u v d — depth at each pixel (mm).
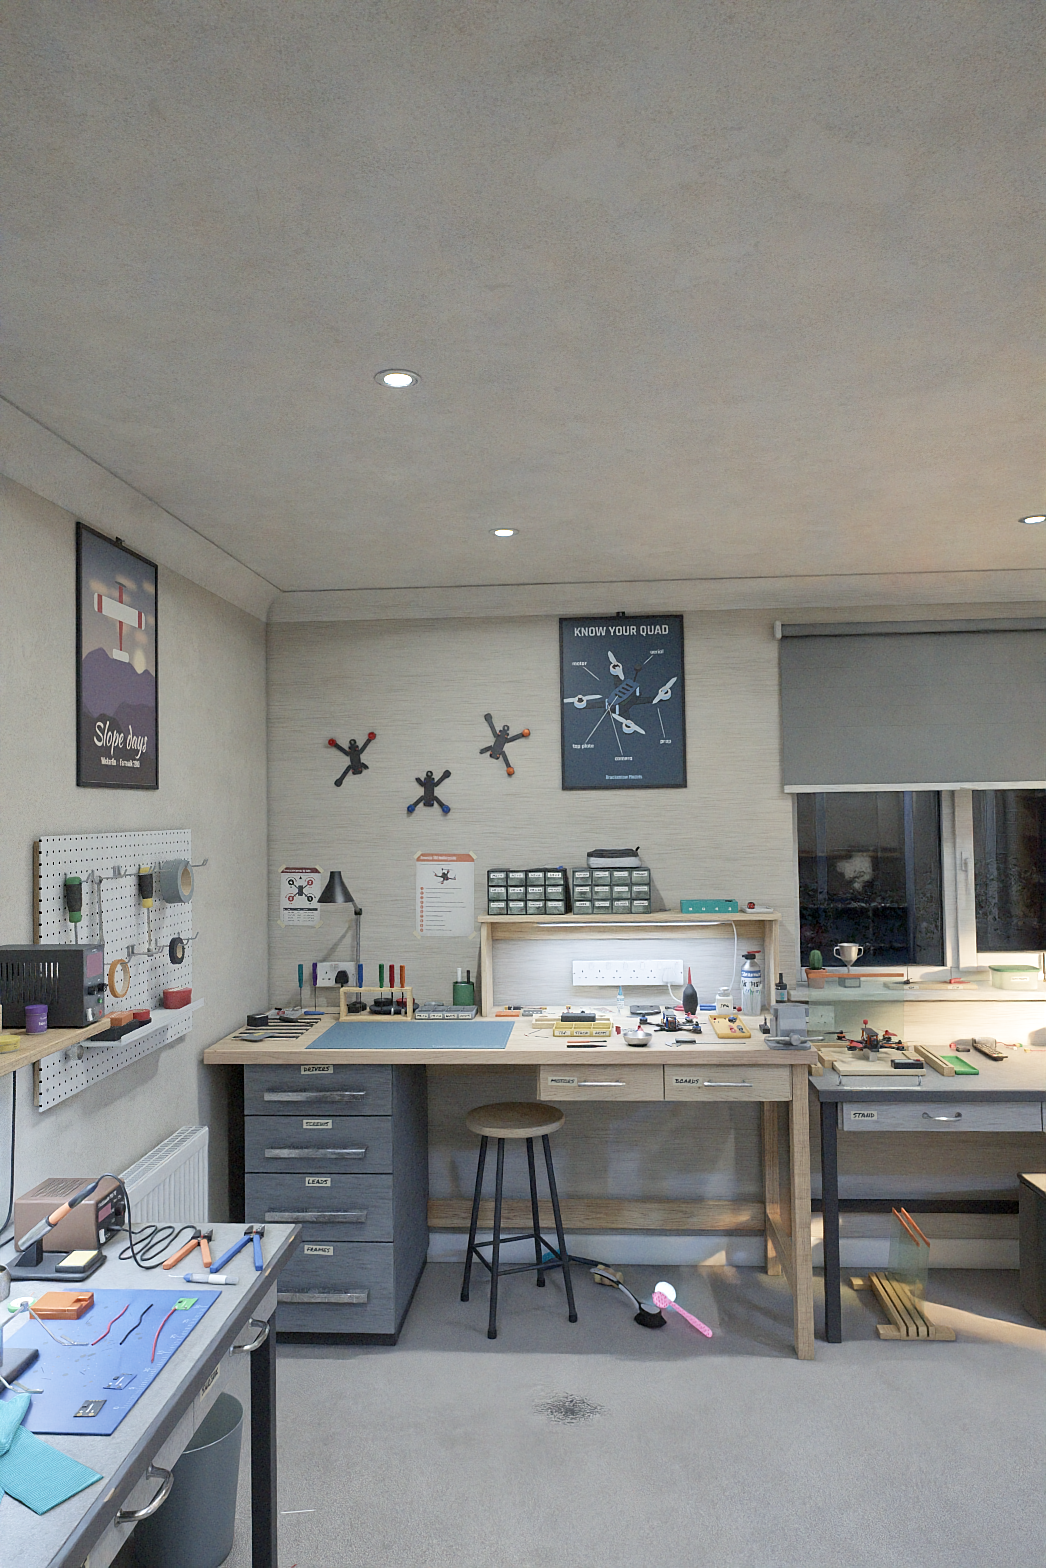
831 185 1375
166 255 1520
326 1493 2504
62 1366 1582
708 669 3797
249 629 3724
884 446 2379
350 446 2324
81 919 2359
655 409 2137
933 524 3050
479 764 3842
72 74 1147
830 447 2380
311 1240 3159
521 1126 3300
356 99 1194
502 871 3666
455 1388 2951
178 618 3089
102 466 2424
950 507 2877
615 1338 3216
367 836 3862
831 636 3760
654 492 2698
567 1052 3095
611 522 2974
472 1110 3485
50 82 1159
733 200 1405
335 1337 3205
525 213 1428
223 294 1637
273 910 3877
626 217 1441
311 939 3864
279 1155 3139
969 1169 3684
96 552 2572
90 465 2398
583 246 1514
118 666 2681
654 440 2317
